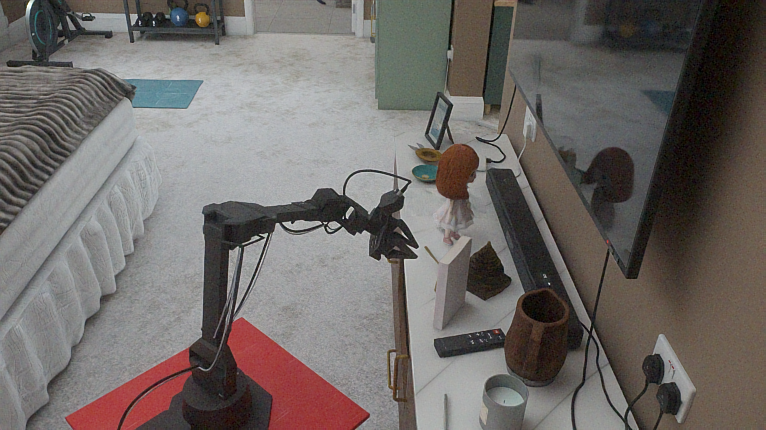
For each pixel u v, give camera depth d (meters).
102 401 1.304
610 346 1.480
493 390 1.262
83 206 2.515
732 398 0.991
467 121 4.443
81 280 2.435
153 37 5.957
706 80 1.081
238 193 3.480
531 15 1.780
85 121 2.632
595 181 1.266
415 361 1.407
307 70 5.276
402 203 1.364
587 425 1.268
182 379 1.362
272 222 1.145
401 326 1.997
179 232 3.131
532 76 1.759
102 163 2.680
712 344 1.050
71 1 5.941
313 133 4.192
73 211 2.430
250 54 5.601
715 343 1.041
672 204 1.194
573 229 1.755
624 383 1.398
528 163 2.250
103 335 2.488
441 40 4.333
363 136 4.174
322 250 3.033
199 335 2.504
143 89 4.779
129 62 5.319
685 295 1.140
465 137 2.451
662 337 1.212
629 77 1.110
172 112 4.426
